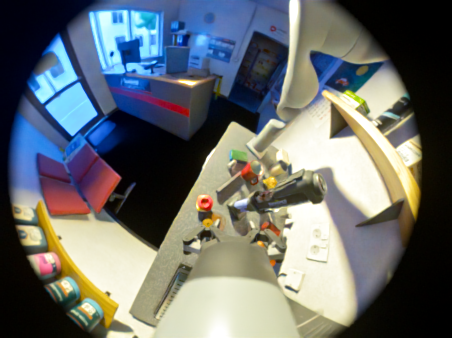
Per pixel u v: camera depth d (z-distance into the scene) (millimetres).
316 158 400
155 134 1499
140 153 1288
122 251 449
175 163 1372
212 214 371
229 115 2247
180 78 781
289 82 137
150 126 1547
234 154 491
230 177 465
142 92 983
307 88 120
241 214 371
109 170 677
